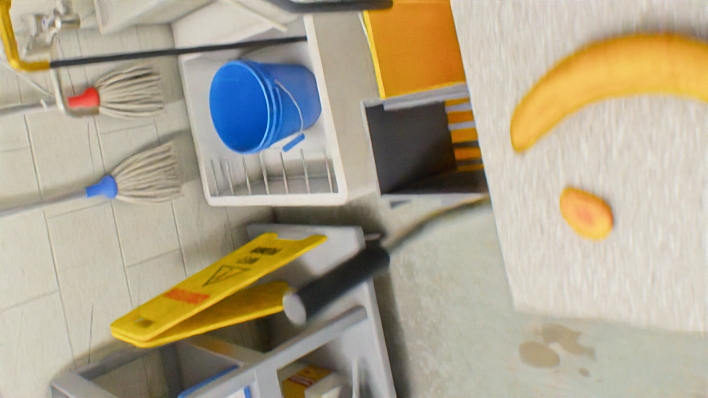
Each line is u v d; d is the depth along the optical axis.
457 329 1.571
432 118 1.144
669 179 0.385
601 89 0.382
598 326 1.286
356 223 1.796
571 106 0.403
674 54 0.348
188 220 1.886
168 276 1.818
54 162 1.651
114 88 1.697
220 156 1.954
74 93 1.712
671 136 0.381
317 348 1.787
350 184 1.443
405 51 1.228
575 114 0.424
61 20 1.302
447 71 1.295
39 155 1.629
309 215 1.955
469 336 1.545
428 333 1.647
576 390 1.345
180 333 1.401
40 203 1.555
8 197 1.565
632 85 0.368
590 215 0.418
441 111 1.164
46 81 1.667
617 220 0.413
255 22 1.602
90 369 1.558
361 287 1.605
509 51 0.455
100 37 1.784
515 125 0.436
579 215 0.422
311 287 0.549
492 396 1.519
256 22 1.600
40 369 1.558
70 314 1.624
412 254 1.649
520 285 0.477
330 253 1.679
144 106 1.743
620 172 0.407
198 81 1.940
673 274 0.392
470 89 0.485
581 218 0.420
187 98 1.922
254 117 1.891
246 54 2.031
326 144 1.803
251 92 1.892
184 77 1.917
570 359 1.345
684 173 0.378
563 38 0.423
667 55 0.350
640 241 0.404
